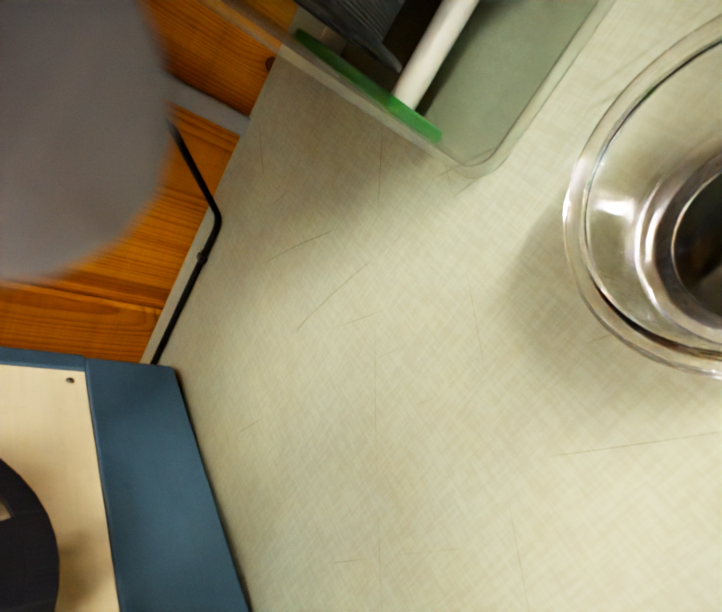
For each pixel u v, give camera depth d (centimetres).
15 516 22.4
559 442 20.5
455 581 23.1
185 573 32.4
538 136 23.1
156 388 43.9
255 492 36.3
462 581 22.9
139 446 38.1
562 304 21.2
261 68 43.7
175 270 52.7
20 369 37.5
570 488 19.9
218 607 32.0
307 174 36.9
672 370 17.8
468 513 23.1
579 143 21.6
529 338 22.1
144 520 33.7
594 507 19.1
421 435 25.8
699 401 17.1
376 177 31.1
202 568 33.4
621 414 18.9
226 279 44.2
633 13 20.6
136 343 56.3
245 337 40.3
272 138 41.6
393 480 26.8
